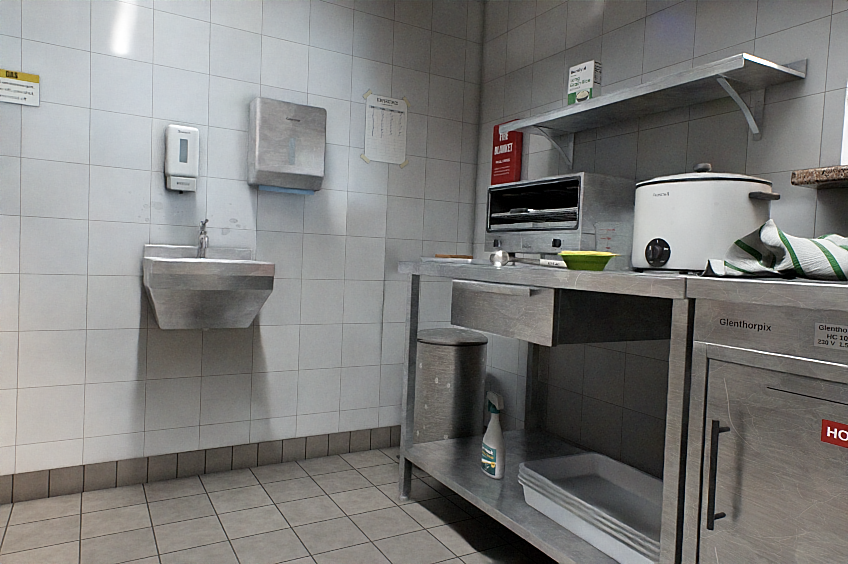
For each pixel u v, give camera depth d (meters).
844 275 0.982
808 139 1.602
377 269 2.710
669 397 1.188
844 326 0.918
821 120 1.575
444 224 2.879
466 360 2.459
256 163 2.281
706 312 1.118
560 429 2.404
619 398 2.142
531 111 2.598
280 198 2.466
